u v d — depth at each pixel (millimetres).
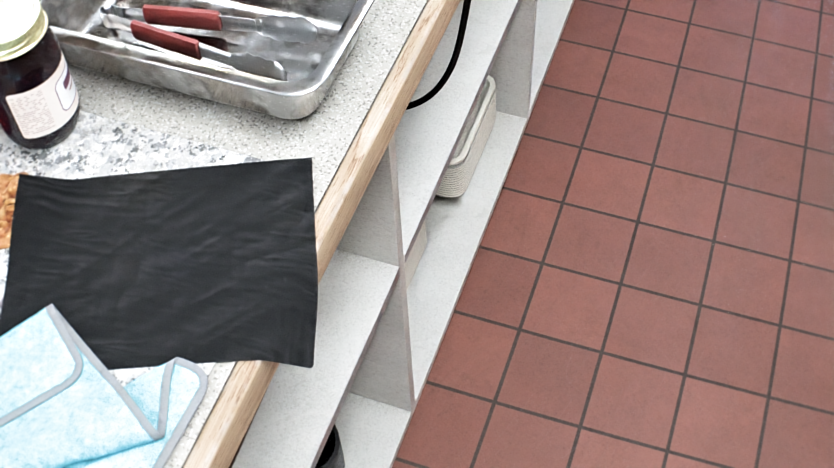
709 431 1664
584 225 1953
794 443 1642
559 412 1696
